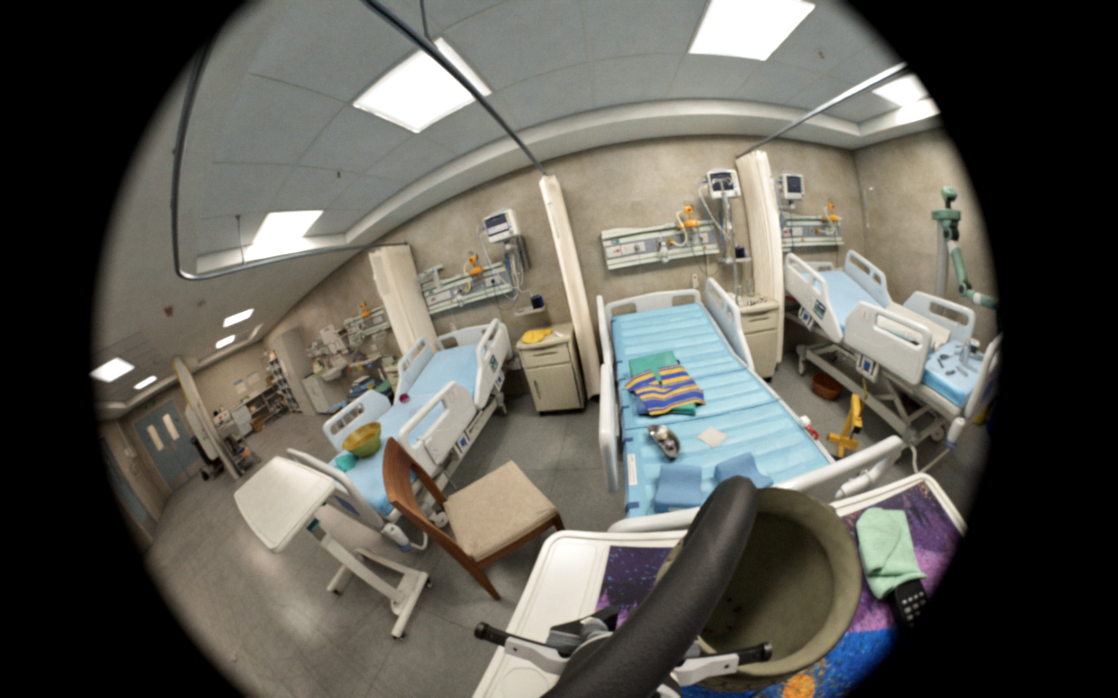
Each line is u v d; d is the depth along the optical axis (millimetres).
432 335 2877
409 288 2557
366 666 393
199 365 2310
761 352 1702
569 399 2272
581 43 667
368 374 3599
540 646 80
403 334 2515
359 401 1689
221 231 693
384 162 1328
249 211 795
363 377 3390
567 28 556
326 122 646
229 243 867
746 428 815
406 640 603
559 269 2375
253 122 314
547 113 1365
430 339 2830
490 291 2540
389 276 2395
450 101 963
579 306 2097
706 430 904
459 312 2782
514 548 865
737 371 1202
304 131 599
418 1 256
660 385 1314
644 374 1407
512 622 246
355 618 651
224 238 773
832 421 1060
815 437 573
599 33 590
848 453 782
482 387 1885
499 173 2063
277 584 651
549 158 1968
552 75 927
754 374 1103
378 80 574
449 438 1404
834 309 1119
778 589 135
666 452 835
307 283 2831
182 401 1883
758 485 520
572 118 1440
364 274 2896
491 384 2027
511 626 239
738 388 1062
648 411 1113
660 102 1229
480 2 345
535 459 1897
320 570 908
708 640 139
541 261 2382
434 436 1284
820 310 1167
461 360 2358
